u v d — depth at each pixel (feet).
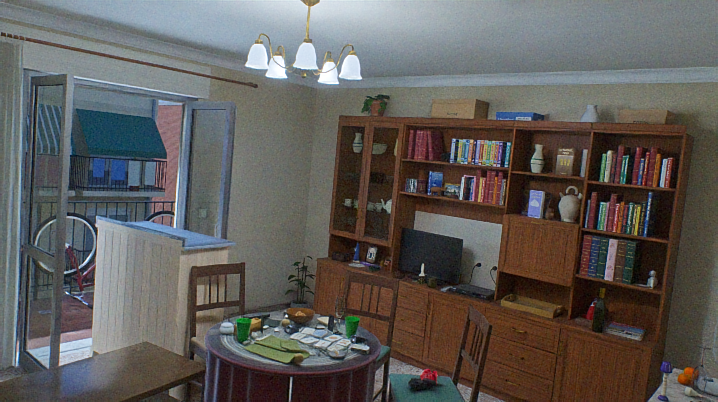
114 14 11.857
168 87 14.668
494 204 14.052
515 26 9.798
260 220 18.260
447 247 15.156
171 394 11.834
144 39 14.252
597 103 13.325
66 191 11.367
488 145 14.336
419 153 15.667
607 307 13.143
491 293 14.149
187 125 15.690
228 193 14.538
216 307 12.237
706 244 11.853
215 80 16.258
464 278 15.701
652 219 12.044
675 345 12.237
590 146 12.489
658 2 7.801
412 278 15.656
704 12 8.053
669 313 12.291
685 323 12.110
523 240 13.467
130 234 12.652
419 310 14.950
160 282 12.015
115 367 9.985
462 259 15.743
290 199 19.199
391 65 15.002
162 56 14.879
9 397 8.524
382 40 11.964
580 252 12.797
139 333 12.491
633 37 9.800
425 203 16.529
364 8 9.539
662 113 11.654
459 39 11.198
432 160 15.521
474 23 9.853
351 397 8.772
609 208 12.336
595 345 11.970
